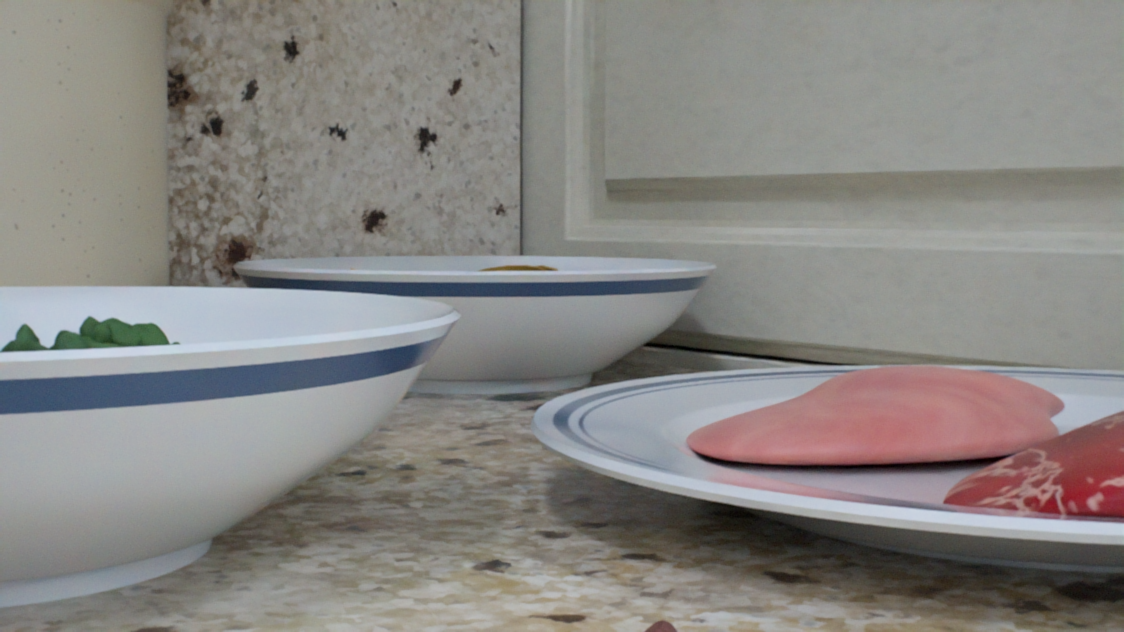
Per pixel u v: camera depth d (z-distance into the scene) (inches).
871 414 14.85
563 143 31.22
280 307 15.65
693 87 28.01
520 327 22.02
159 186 20.87
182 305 16.12
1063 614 10.51
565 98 31.11
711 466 12.85
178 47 27.11
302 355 9.74
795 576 11.65
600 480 15.89
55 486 9.21
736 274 27.20
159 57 20.81
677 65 28.34
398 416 20.90
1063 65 21.57
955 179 23.42
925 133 23.66
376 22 29.72
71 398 8.79
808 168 25.73
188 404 9.32
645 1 29.01
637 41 29.26
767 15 26.37
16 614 10.39
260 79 28.19
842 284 25.14
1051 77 21.75
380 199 30.02
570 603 10.82
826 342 25.49
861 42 24.65
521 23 32.26
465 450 17.89
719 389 18.07
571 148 31.21
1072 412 18.07
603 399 16.59
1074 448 11.82
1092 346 21.32
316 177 29.07
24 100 18.69
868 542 12.67
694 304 28.15
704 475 11.78
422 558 12.22
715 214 28.19
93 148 19.39
